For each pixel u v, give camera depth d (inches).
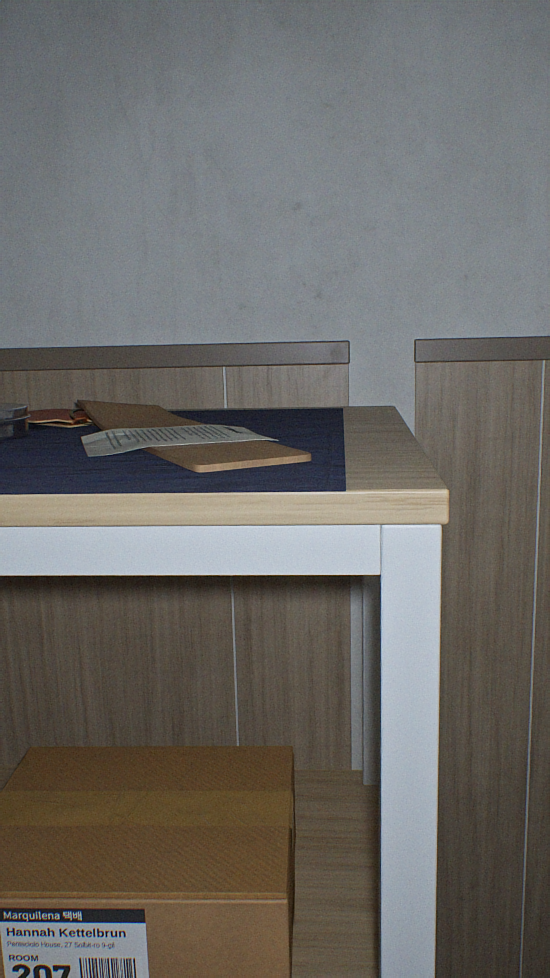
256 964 22.33
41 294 31.63
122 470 18.67
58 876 22.74
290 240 30.60
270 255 30.75
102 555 16.94
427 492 16.02
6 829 24.92
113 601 33.75
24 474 18.47
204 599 33.46
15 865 23.24
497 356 30.64
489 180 29.70
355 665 33.63
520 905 35.10
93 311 31.62
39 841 24.30
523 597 32.50
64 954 22.43
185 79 29.77
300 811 31.65
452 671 33.30
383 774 17.36
